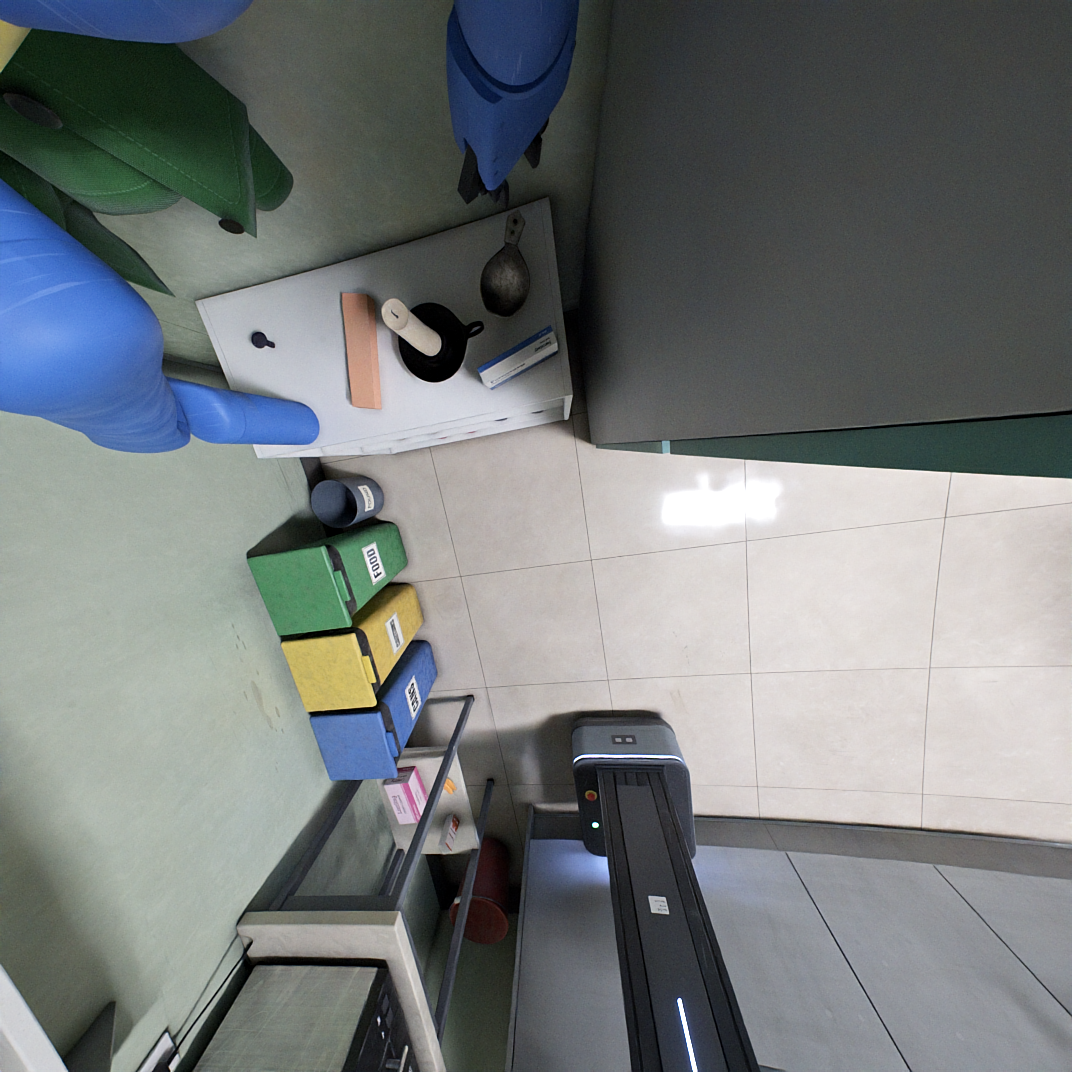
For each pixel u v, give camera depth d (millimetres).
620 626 1438
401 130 439
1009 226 84
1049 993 1089
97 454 787
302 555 991
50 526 709
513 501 1359
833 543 1244
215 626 956
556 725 1614
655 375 354
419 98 409
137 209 279
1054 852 1404
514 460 1316
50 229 162
